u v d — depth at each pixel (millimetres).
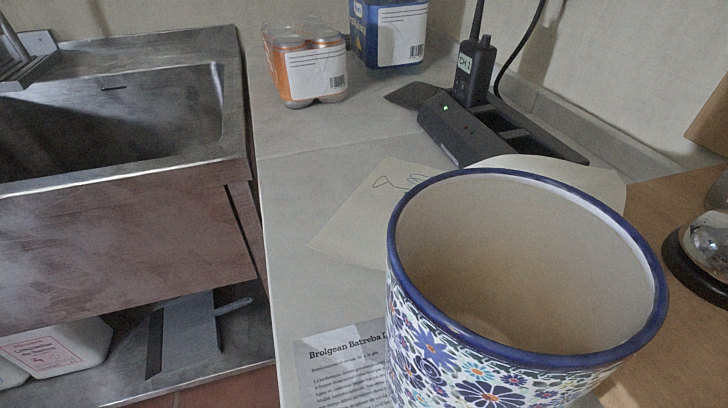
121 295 658
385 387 266
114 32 864
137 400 950
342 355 286
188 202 563
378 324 307
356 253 369
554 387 130
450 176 201
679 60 385
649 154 423
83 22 835
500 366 126
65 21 825
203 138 992
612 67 461
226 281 710
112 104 876
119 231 564
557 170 378
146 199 540
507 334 280
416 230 214
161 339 1055
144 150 969
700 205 303
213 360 1007
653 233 280
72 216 525
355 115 617
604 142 476
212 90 918
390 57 703
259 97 692
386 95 650
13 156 850
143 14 856
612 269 174
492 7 666
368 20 665
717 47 351
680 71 386
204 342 1046
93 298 644
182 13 875
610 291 174
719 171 339
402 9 649
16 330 645
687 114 388
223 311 1072
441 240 238
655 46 406
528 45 597
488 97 526
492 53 460
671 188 322
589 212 182
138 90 872
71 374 990
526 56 606
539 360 118
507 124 482
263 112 640
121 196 519
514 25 619
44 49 832
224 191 568
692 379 195
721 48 348
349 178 474
